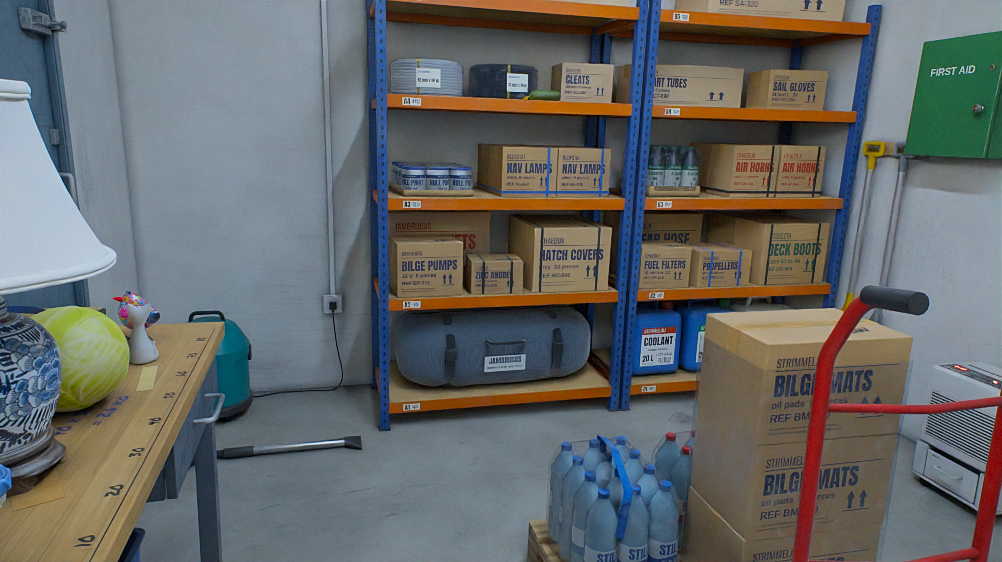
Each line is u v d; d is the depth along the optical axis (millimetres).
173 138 3048
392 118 3270
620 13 2862
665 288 3242
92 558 708
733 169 3239
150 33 2938
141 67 2957
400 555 2147
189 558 2114
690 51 3587
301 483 2553
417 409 3024
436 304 2938
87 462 898
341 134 3226
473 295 2991
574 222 3247
